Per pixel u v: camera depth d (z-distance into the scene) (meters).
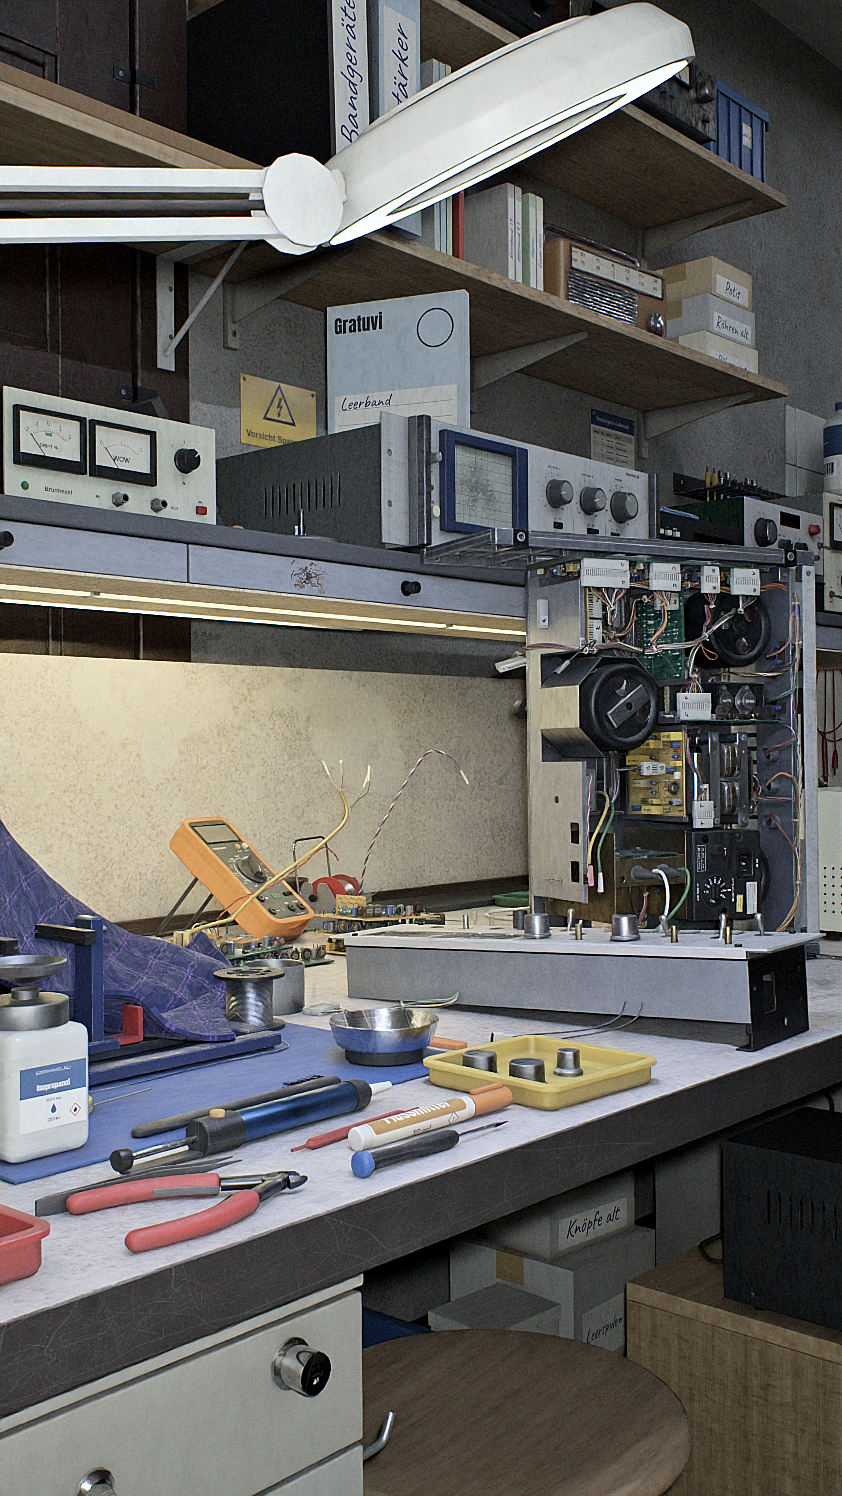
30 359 1.767
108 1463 0.659
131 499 1.353
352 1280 0.780
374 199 0.686
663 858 1.485
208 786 1.893
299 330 2.132
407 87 1.870
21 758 1.682
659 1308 1.653
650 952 1.140
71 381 1.811
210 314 2.004
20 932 1.118
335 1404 0.768
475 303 2.113
